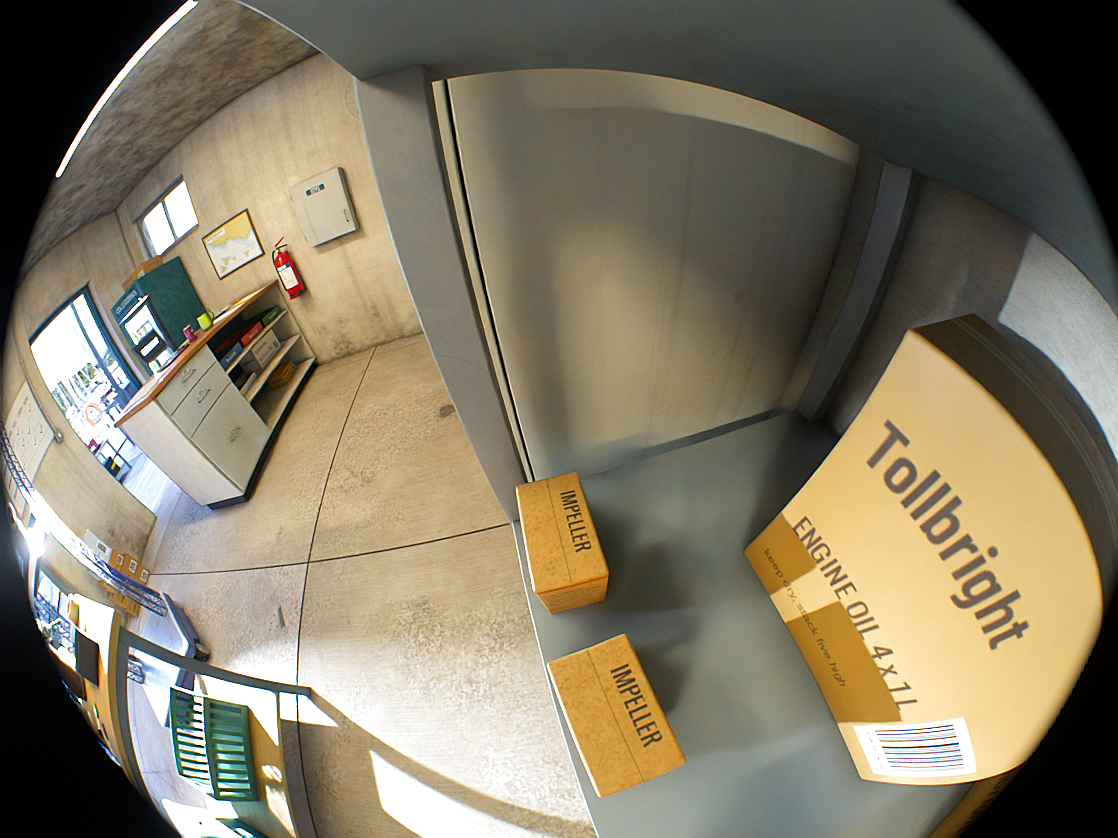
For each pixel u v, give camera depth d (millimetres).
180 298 1278
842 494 139
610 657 142
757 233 238
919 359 83
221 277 1536
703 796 112
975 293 125
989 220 81
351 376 2238
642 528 284
